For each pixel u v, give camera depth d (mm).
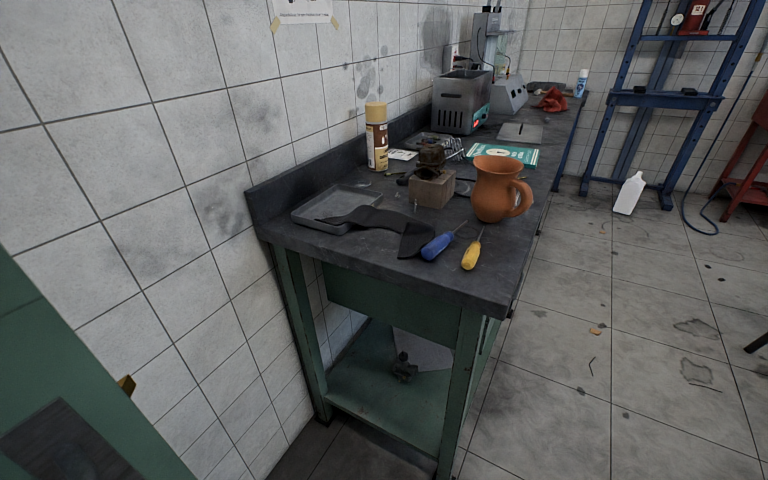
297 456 1207
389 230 768
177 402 749
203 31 591
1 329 216
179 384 741
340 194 925
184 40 568
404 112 1337
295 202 886
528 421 1290
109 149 516
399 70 1217
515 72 2991
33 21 412
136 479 331
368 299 960
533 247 2257
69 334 249
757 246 2195
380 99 1157
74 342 253
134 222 574
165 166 594
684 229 2390
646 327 1658
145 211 585
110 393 287
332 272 978
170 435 756
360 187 969
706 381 1408
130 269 588
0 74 400
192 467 840
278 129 798
